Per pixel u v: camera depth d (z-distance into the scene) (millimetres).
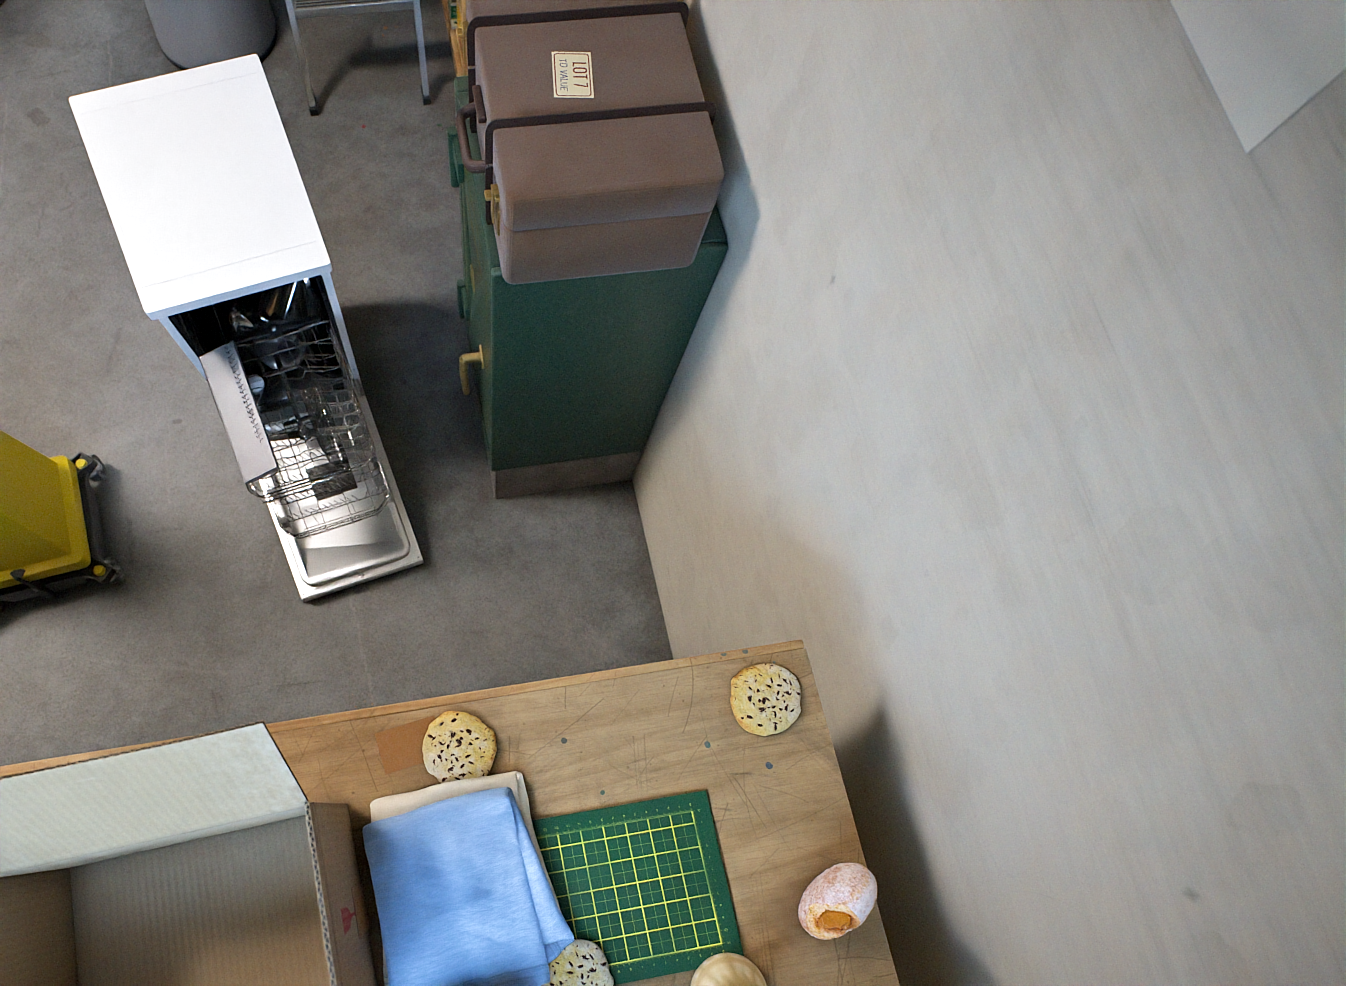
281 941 622
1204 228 421
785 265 890
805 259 843
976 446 624
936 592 706
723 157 1009
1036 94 514
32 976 554
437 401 1784
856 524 825
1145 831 520
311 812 434
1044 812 612
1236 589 434
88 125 1092
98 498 1688
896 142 663
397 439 1753
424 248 1896
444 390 1792
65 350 1783
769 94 865
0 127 1946
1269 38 375
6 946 533
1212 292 422
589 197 866
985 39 550
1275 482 405
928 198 634
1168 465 463
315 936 624
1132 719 516
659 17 933
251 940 622
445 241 1904
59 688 1573
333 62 2044
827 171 774
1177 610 472
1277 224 385
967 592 663
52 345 1785
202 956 617
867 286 737
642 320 1152
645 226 925
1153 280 454
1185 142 423
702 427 1244
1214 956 484
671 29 928
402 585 1660
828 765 682
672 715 689
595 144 877
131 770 452
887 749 834
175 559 1657
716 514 1243
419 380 1797
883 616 800
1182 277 437
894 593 774
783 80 830
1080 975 601
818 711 695
